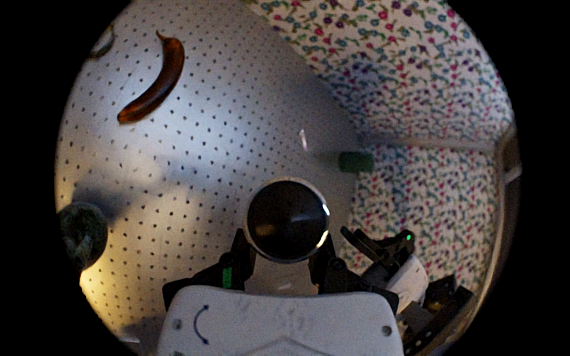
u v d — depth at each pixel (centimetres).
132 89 15.5
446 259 45.0
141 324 14.7
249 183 35.1
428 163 61.9
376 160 80.0
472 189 44.1
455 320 6.4
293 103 43.4
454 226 46.9
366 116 66.0
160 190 21.4
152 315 17.3
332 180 63.7
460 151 51.0
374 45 31.7
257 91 34.1
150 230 20.0
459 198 48.2
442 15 12.6
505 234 59.9
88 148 11.3
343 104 63.3
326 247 10.0
